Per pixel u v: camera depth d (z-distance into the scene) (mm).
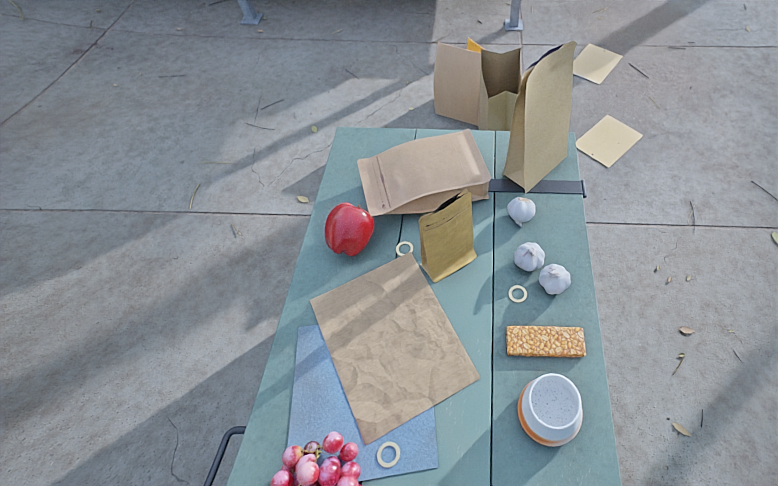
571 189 923
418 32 2182
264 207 1586
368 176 890
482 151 987
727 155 1725
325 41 2138
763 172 1677
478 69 1663
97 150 1736
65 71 1987
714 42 2130
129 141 1765
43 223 1551
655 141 1768
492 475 636
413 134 1017
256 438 663
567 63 805
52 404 1241
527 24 2219
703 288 1408
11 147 1737
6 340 1340
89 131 1792
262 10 2282
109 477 1145
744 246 1495
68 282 1428
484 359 727
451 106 1795
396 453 647
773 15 2247
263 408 686
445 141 911
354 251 803
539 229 870
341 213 793
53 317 1368
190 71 2008
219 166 1694
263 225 1543
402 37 2159
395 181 854
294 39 2151
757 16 2245
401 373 711
